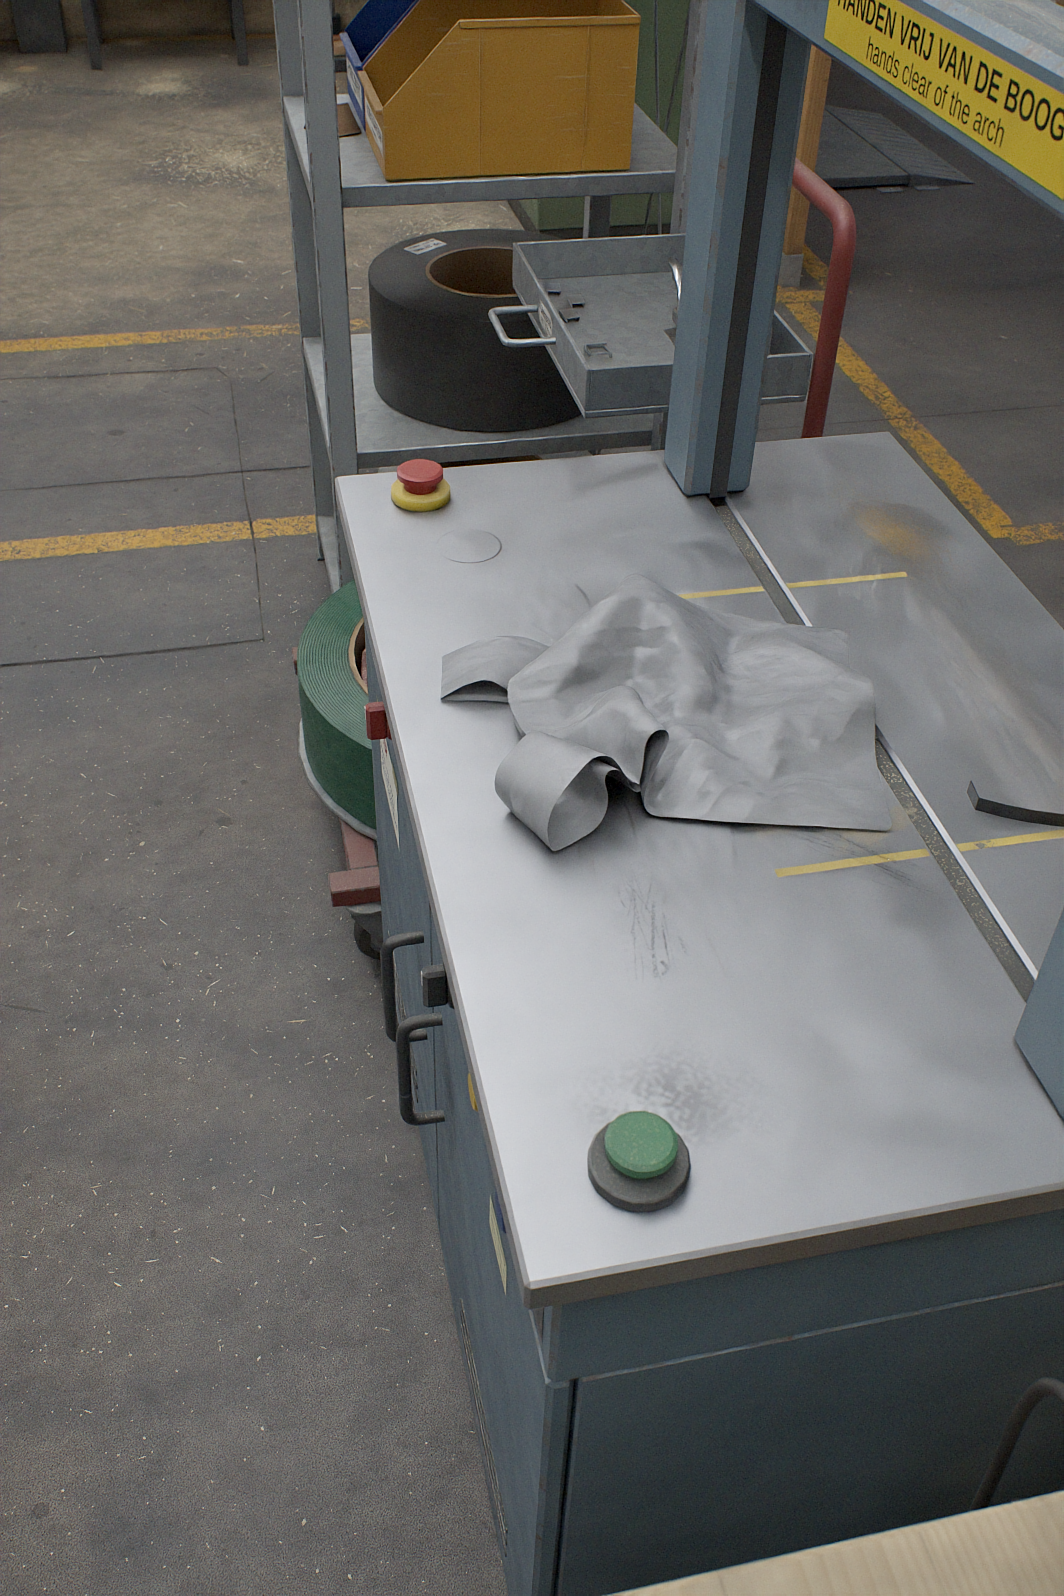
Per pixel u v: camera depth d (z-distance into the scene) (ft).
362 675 6.683
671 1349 2.857
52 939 6.660
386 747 4.767
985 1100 2.848
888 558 4.423
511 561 4.356
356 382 7.838
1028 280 13.304
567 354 5.446
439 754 3.638
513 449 7.398
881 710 3.826
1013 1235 2.857
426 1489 4.793
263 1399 5.015
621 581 4.285
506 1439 3.736
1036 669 3.988
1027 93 2.490
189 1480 4.797
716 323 4.290
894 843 3.423
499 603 4.177
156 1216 5.559
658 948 3.142
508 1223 2.641
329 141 6.105
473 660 3.857
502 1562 4.261
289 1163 5.758
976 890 3.325
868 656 4.017
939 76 2.773
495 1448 4.050
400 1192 5.668
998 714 3.825
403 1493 4.782
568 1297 2.569
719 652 3.953
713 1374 2.971
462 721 3.745
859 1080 2.878
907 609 4.206
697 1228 2.611
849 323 12.429
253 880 6.991
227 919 6.785
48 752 7.701
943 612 4.198
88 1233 5.495
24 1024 6.270
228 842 7.194
